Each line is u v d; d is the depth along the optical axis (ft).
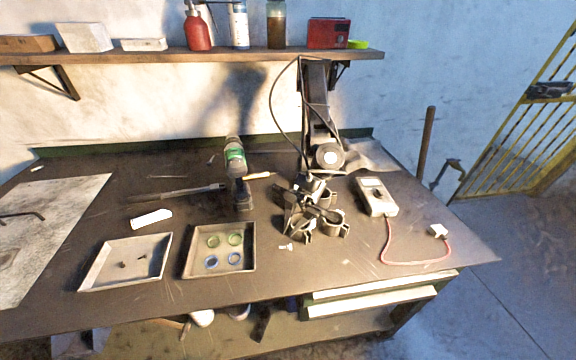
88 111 2.896
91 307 1.511
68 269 1.731
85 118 2.945
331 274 1.723
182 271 1.729
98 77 2.674
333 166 1.380
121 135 3.169
